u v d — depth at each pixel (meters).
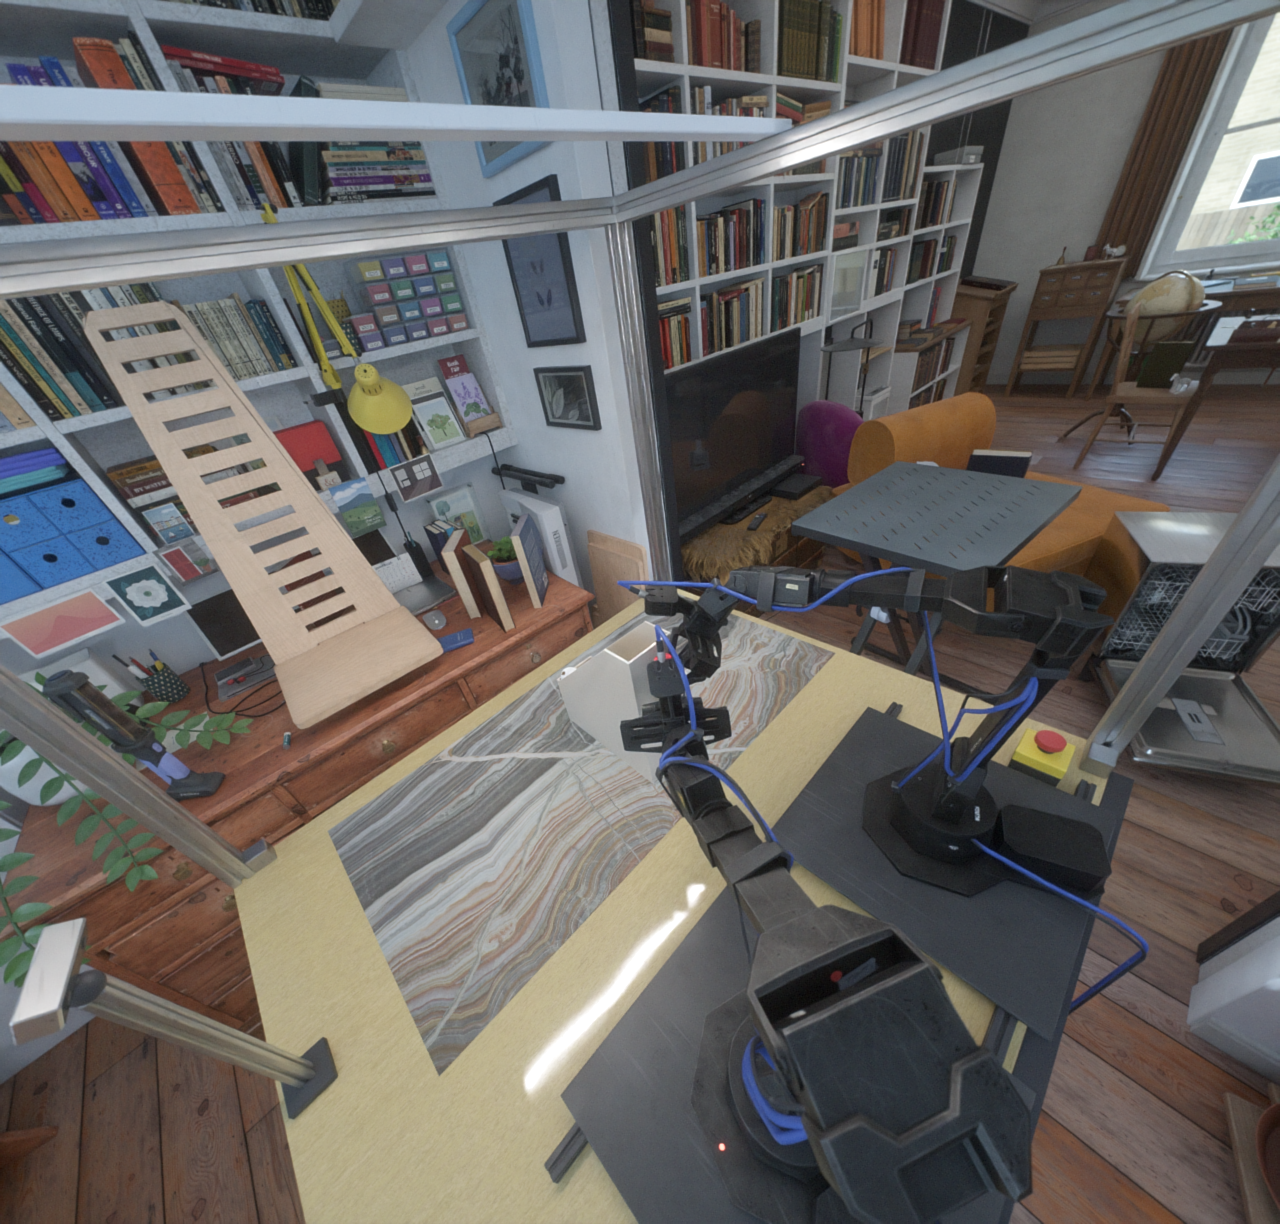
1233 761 1.329
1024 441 3.704
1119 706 0.758
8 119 0.285
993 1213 0.454
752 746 0.963
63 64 1.003
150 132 0.331
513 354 1.526
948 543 1.188
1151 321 2.940
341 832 0.957
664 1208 0.489
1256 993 0.905
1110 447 3.374
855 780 0.837
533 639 1.388
